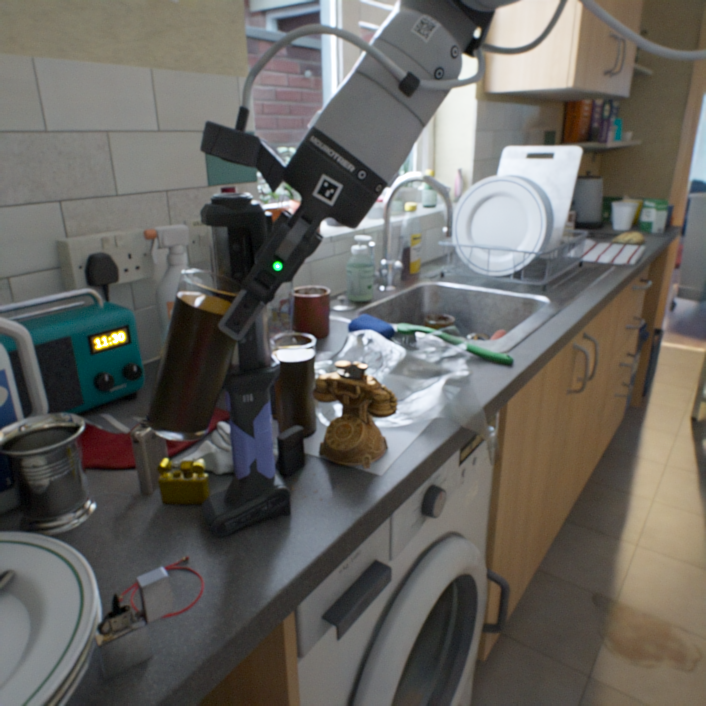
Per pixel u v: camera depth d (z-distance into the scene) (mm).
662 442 2550
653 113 3307
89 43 886
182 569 559
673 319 4219
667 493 2190
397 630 825
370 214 1729
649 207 2377
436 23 394
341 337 1199
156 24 970
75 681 418
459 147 2068
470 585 1064
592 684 1436
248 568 559
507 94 2172
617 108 3298
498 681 1448
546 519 1581
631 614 1641
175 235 972
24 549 531
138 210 1003
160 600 455
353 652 788
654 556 1866
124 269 975
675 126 3263
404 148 425
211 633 486
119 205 972
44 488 593
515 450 1193
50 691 390
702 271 4152
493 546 1210
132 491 685
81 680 446
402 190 1841
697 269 4175
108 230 964
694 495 2175
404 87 397
